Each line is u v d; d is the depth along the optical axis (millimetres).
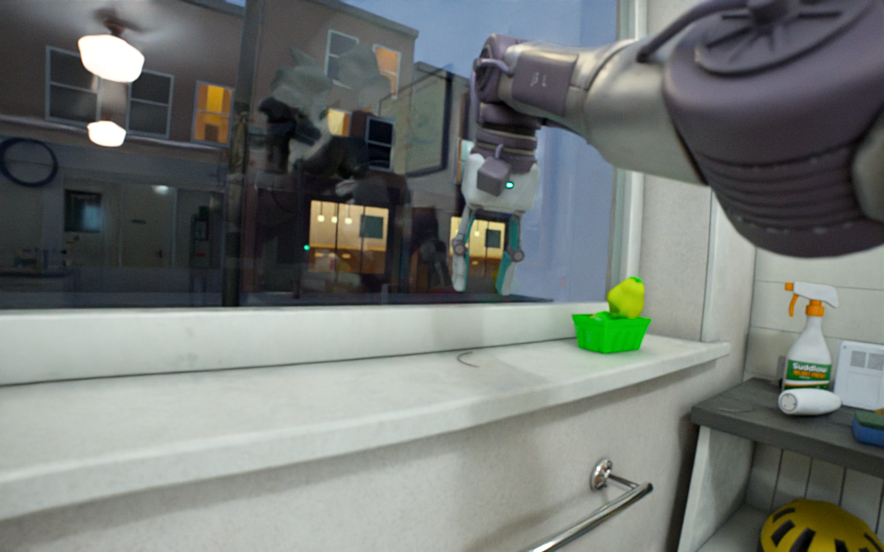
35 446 219
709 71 144
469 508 446
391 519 386
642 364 574
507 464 475
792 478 848
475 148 438
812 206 140
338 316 486
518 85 352
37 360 315
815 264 847
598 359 584
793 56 119
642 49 193
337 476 349
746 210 165
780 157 130
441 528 425
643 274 865
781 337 901
